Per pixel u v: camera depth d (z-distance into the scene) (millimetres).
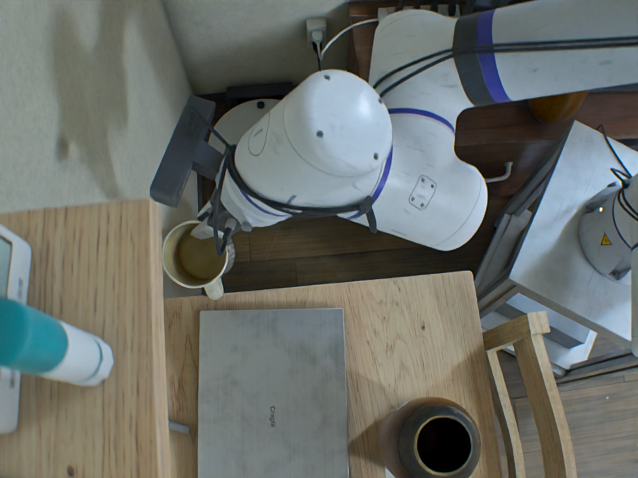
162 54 1393
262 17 1534
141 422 293
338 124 517
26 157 618
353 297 995
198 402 924
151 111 1239
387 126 546
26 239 320
